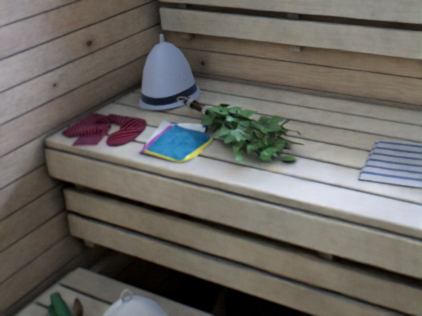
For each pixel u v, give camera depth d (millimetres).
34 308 1919
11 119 1896
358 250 1523
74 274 2058
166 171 1772
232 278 1806
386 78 2059
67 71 2059
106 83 2213
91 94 2156
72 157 1935
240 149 1740
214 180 1696
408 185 1605
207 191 1707
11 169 1900
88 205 2024
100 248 2241
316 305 1685
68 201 2067
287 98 2172
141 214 1917
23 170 1938
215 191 1697
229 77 2366
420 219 1471
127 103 2214
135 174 1822
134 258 2398
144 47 2367
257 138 1783
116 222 1981
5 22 1849
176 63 2167
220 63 2363
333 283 1638
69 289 1992
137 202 2391
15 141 1906
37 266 2007
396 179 1633
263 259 1731
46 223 2027
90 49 2139
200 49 2391
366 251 1513
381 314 1592
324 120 1994
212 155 1821
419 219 1471
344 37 2040
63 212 2085
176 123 2005
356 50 2032
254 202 1639
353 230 1515
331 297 1655
